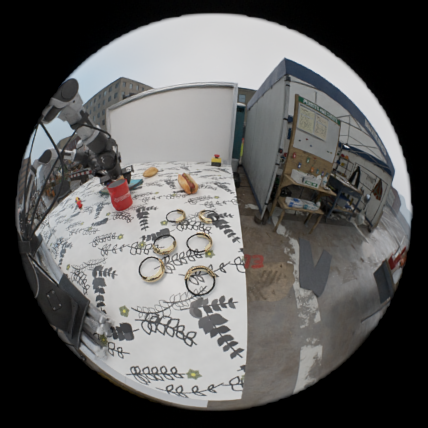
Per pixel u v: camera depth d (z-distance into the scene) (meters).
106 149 0.212
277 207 2.086
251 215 1.842
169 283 0.195
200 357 0.089
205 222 0.331
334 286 0.771
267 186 1.479
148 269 0.211
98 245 0.228
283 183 1.332
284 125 0.938
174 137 0.798
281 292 0.879
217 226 0.333
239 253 0.264
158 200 0.424
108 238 0.255
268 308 0.769
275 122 1.116
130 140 0.795
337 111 1.260
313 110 0.732
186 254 0.254
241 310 0.161
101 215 0.328
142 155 0.885
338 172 2.975
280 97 0.833
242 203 2.110
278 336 0.532
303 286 0.876
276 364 0.295
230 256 0.257
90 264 0.177
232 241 0.292
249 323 0.676
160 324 0.128
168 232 0.302
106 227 0.286
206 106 0.647
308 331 0.475
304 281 0.925
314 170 1.178
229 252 0.265
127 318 0.119
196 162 0.890
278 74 0.651
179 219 0.324
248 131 2.867
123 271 0.194
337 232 1.543
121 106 0.580
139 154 0.879
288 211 2.004
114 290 0.154
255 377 0.224
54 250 0.140
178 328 0.129
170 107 0.649
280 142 1.071
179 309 0.157
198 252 0.251
